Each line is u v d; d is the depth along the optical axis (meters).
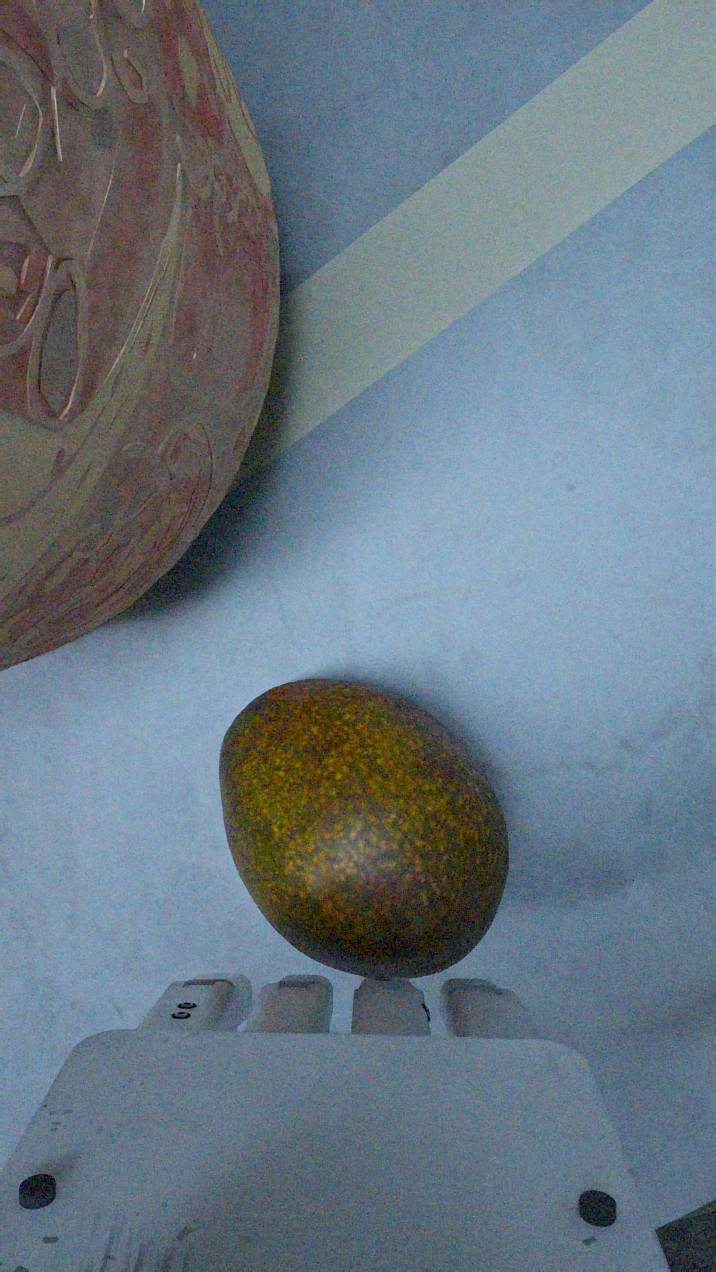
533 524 0.305
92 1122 0.136
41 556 0.182
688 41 0.285
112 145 0.149
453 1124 0.136
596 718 0.306
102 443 0.175
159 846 0.338
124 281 0.161
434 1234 0.116
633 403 0.296
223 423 0.237
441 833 0.248
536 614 0.307
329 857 0.247
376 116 0.304
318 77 0.306
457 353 0.305
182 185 0.177
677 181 0.289
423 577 0.313
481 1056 0.154
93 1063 0.151
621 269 0.294
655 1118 0.313
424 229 0.303
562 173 0.294
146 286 0.169
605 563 0.301
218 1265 0.111
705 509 0.295
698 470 0.294
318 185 0.309
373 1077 0.147
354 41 0.303
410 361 0.308
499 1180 0.125
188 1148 0.131
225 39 0.310
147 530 0.226
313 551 0.319
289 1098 0.142
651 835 0.306
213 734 0.331
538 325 0.299
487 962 0.319
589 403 0.298
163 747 0.335
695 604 0.297
